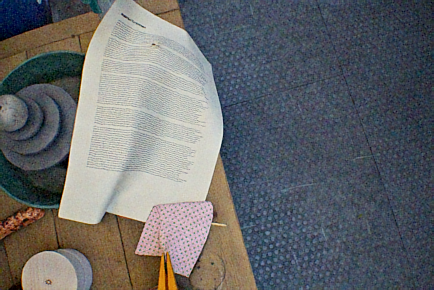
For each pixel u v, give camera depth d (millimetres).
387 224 1558
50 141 602
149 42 723
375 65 1701
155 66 706
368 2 1766
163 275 581
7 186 654
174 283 566
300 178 1604
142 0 813
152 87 703
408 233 1548
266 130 1649
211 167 735
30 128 578
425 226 1552
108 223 719
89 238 714
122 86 673
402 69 1695
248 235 1560
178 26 800
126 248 709
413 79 1684
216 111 781
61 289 618
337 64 1705
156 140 728
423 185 1587
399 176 1597
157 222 683
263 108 1670
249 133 1648
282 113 1664
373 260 1530
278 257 1540
